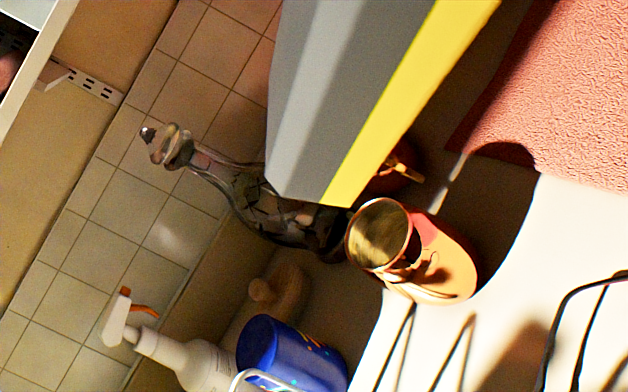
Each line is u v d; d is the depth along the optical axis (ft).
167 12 2.696
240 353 2.132
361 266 1.863
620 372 1.284
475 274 1.682
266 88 2.739
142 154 2.753
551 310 1.485
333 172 0.168
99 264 2.820
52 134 2.750
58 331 2.858
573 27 1.843
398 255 1.661
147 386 2.882
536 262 1.585
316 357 1.990
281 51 0.188
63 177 2.782
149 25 2.701
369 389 1.889
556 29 1.901
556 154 1.673
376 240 1.956
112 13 2.684
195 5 2.667
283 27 0.191
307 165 0.168
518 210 1.714
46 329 2.853
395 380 1.814
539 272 1.563
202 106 2.735
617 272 1.389
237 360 2.124
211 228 2.823
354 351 2.029
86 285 2.831
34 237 2.817
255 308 2.727
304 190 0.184
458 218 1.901
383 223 1.948
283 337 1.986
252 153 2.780
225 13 2.679
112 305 2.333
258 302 2.729
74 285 2.828
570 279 1.480
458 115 2.133
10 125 1.537
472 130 2.014
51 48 1.514
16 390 2.890
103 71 2.720
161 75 2.705
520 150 1.793
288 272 2.439
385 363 1.882
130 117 2.725
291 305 2.380
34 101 2.723
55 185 2.785
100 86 2.683
